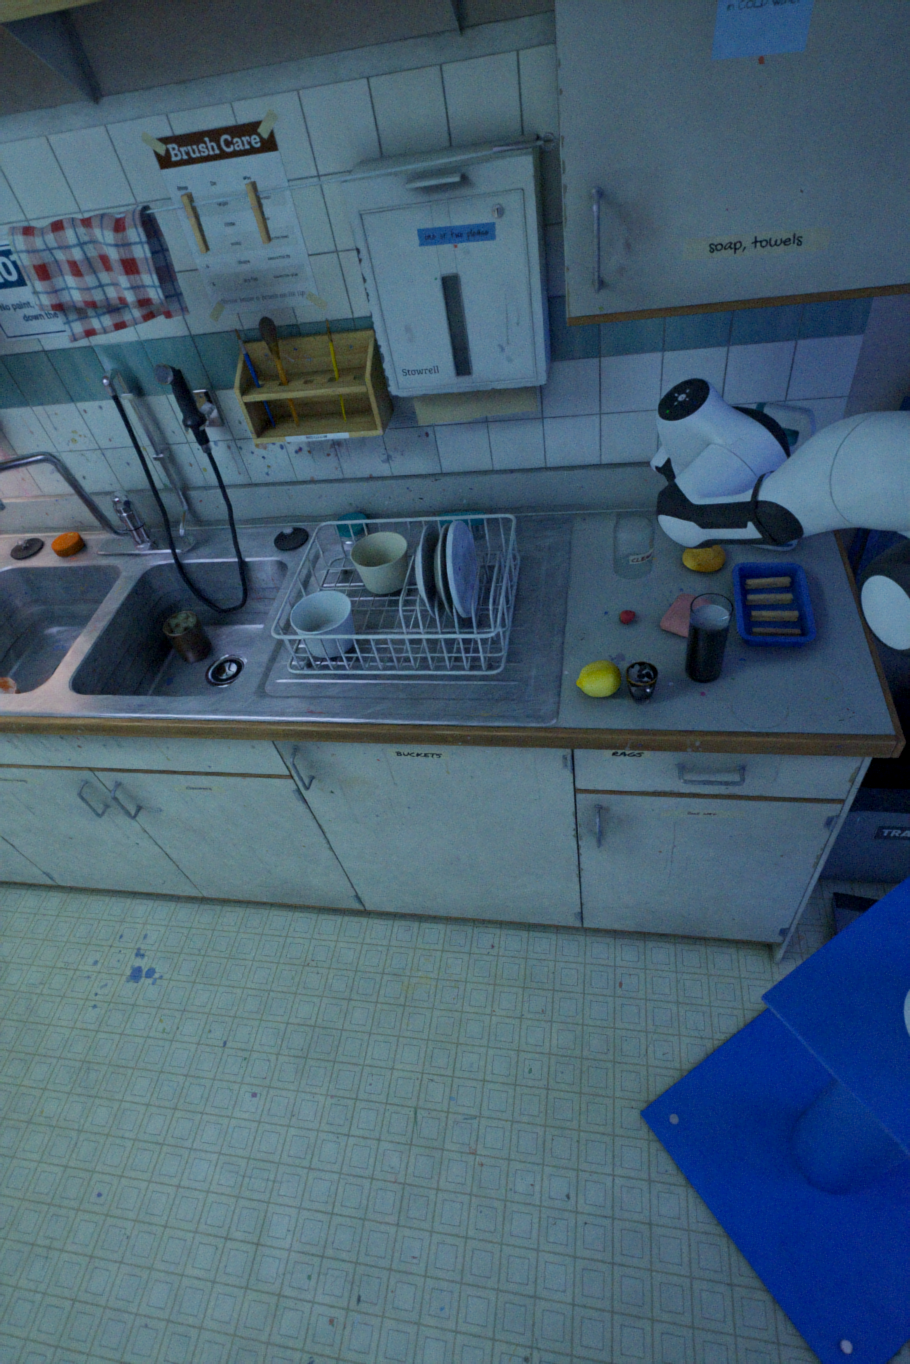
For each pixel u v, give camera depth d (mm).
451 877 1658
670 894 1561
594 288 895
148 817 1661
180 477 1649
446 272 1132
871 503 665
